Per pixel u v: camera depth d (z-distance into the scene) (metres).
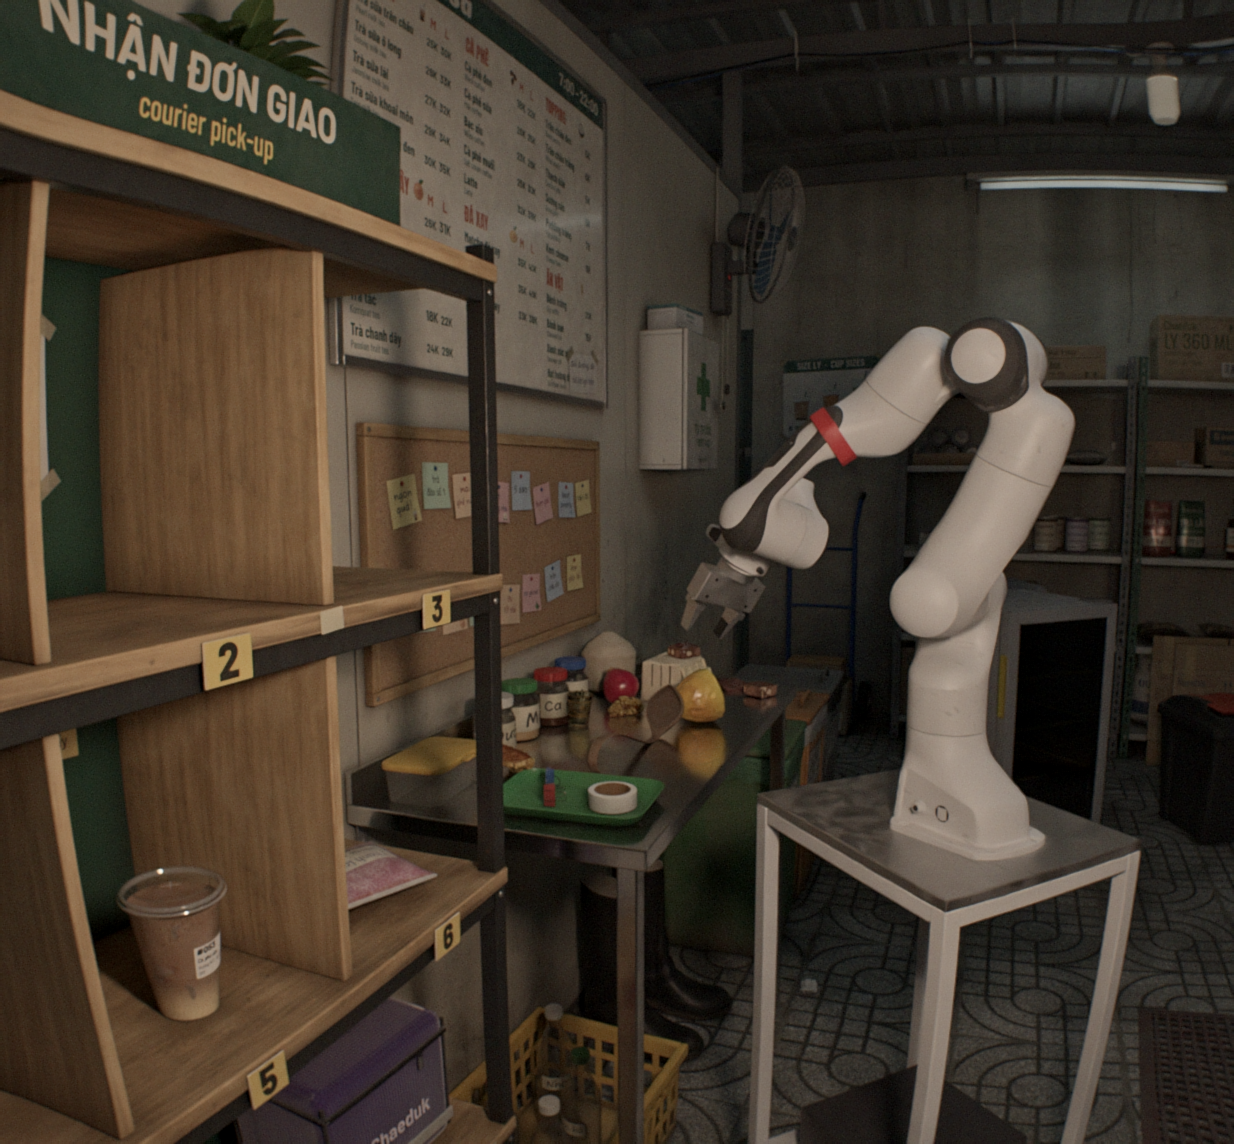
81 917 0.598
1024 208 4.437
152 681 0.654
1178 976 2.235
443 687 1.622
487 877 1.132
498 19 1.663
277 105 0.732
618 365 2.317
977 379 1.172
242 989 0.862
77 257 0.859
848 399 1.339
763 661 5.157
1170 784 3.347
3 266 0.550
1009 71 3.300
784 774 2.168
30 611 0.566
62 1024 0.618
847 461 1.341
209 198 0.676
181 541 0.899
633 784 1.435
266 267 0.828
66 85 0.535
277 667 0.776
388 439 1.426
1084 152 4.228
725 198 3.156
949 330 4.631
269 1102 0.972
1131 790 3.721
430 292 1.517
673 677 1.965
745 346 5.017
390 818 1.351
